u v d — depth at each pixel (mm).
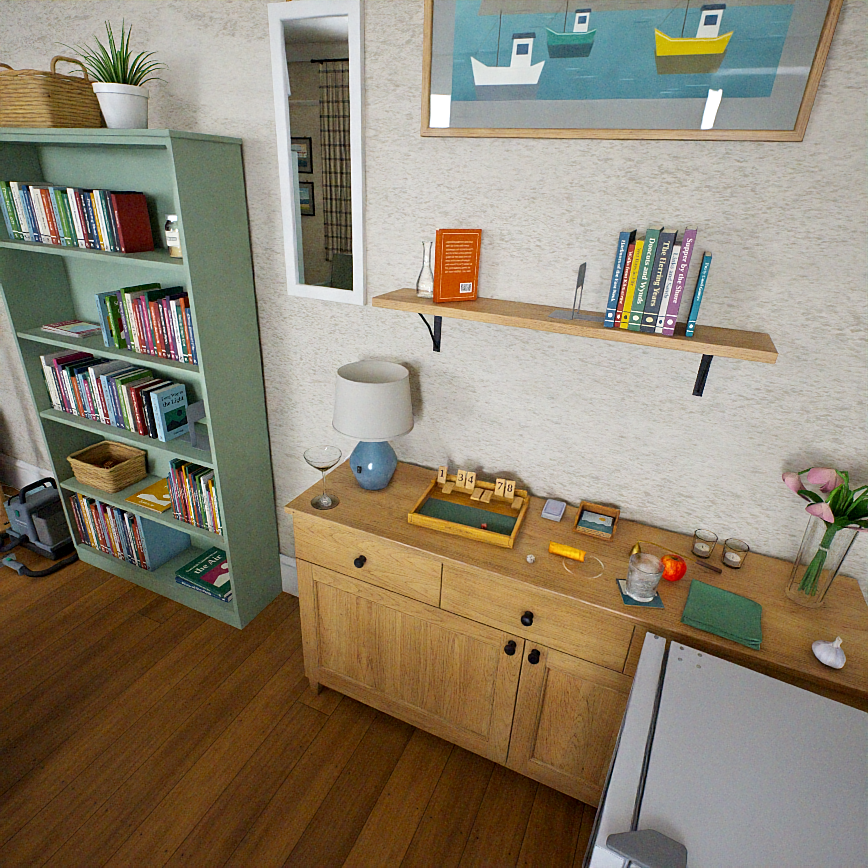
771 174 1200
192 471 2066
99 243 1840
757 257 1267
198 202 1605
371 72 1475
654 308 1239
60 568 2533
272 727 1849
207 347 1754
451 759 1774
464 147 1447
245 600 2221
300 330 1898
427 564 1482
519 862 1511
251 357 1951
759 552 1520
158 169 1845
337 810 1615
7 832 1524
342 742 1811
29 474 3026
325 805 1626
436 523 1525
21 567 2451
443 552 1445
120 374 2101
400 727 1870
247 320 1893
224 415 1889
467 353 1666
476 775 1729
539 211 1428
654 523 1618
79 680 1985
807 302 1259
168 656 2101
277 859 1492
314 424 2034
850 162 1139
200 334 1716
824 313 1254
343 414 1567
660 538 1547
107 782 1660
